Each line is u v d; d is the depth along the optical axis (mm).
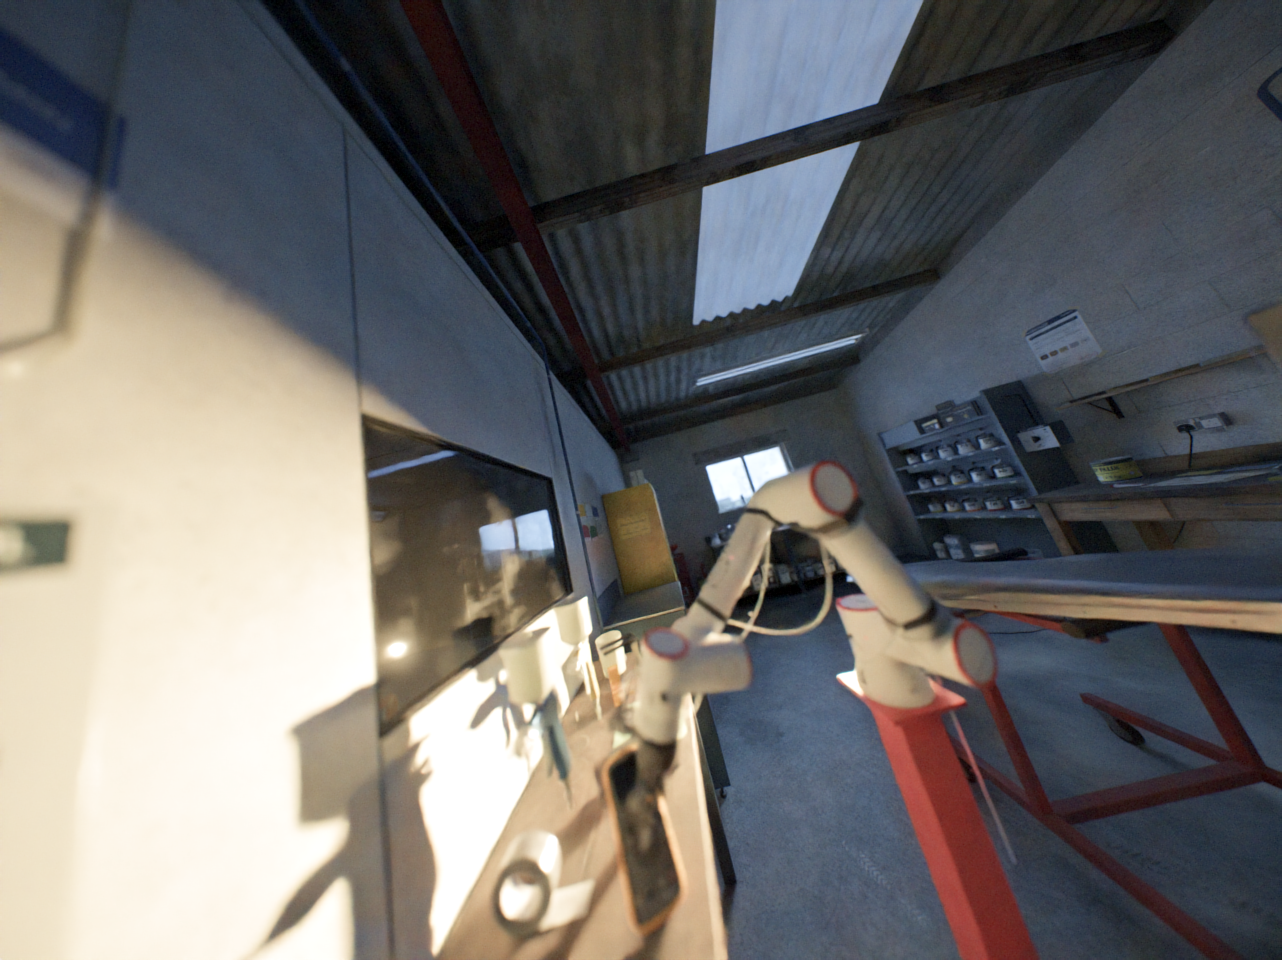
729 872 1030
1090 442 2106
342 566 435
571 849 510
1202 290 1566
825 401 4535
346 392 512
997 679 1580
